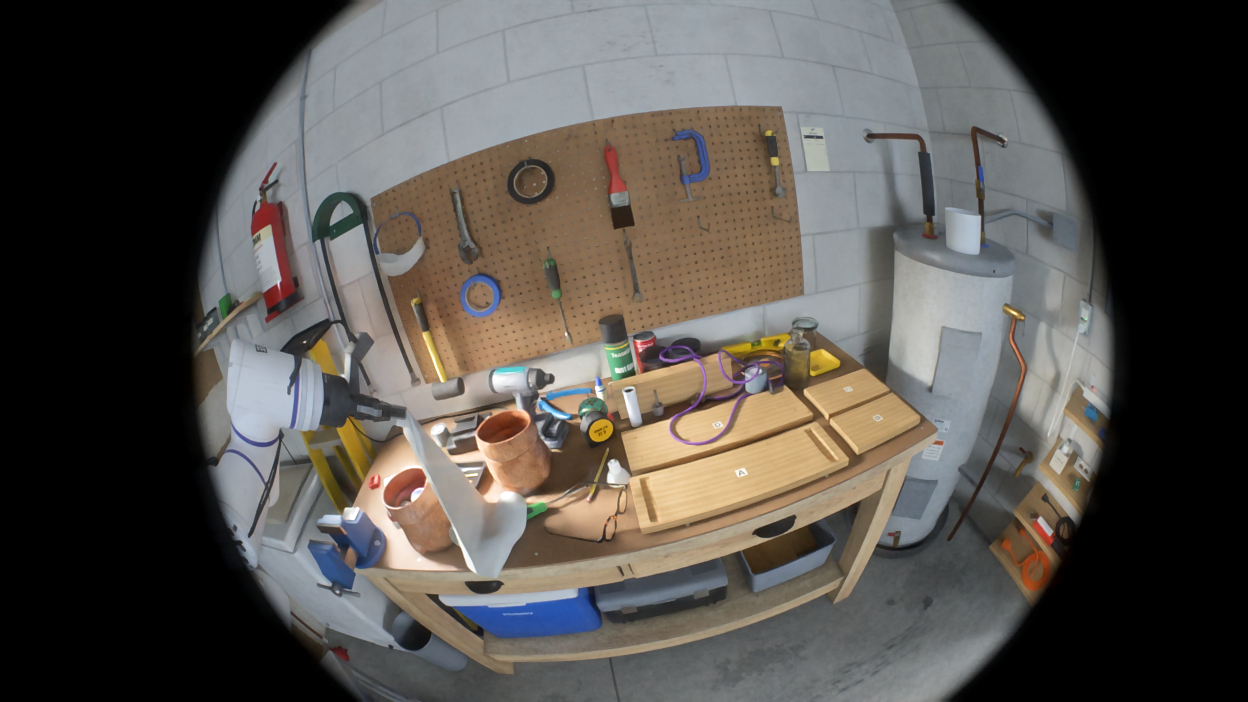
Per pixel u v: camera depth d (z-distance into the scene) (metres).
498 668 0.922
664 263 1.057
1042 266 0.672
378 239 0.849
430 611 0.740
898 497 1.100
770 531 0.702
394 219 0.841
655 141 0.935
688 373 0.973
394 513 0.553
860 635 0.908
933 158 1.066
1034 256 0.701
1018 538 0.724
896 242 0.936
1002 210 0.799
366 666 0.767
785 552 1.125
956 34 0.541
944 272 0.761
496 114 0.815
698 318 1.169
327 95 0.591
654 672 0.983
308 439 0.858
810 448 0.729
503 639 0.939
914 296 0.890
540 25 0.713
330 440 0.864
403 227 0.858
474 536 0.633
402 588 0.651
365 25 0.506
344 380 0.399
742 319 1.198
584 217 0.965
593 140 0.883
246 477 0.188
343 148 0.709
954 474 0.976
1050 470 0.556
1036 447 0.766
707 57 0.841
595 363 1.165
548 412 0.944
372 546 0.584
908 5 0.652
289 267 0.744
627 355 1.007
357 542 0.542
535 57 0.761
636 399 0.915
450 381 1.022
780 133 0.950
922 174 0.817
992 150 0.726
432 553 0.609
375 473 0.864
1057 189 0.479
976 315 0.732
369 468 0.957
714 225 1.037
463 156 0.824
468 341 1.034
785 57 0.861
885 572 1.128
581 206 0.951
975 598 0.766
